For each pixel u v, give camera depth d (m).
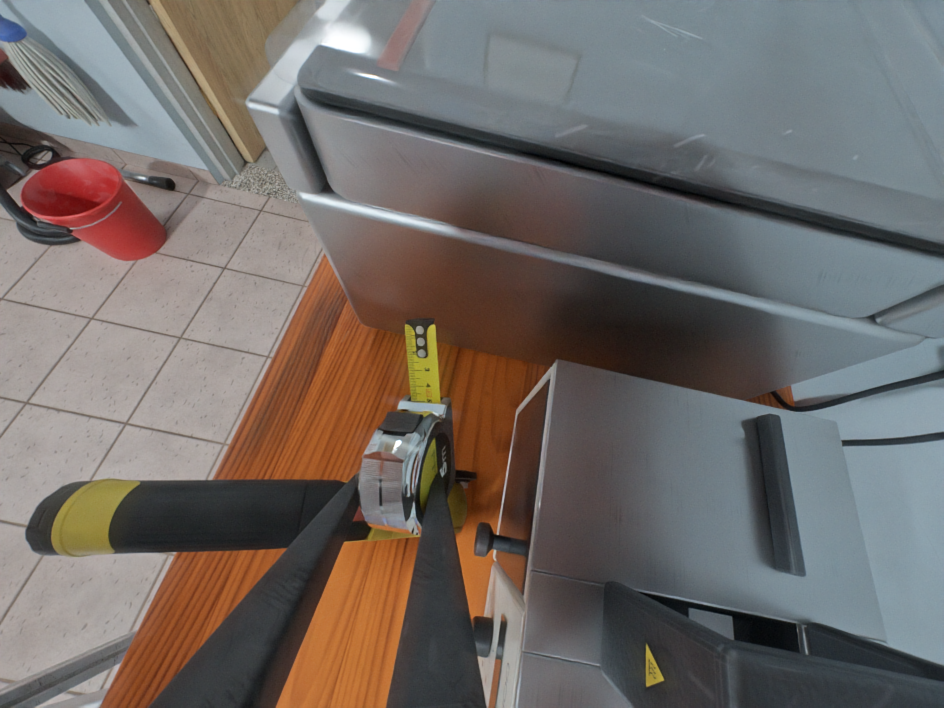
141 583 0.885
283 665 0.111
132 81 1.063
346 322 0.378
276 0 1.394
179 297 1.201
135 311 1.163
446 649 0.105
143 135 1.249
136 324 1.146
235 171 1.429
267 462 0.314
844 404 0.356
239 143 1.387
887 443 0.278
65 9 0.911
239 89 1.313
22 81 1.059
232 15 1.217
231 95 1.284
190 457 1.011
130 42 0.991
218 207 1.367
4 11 0.945
